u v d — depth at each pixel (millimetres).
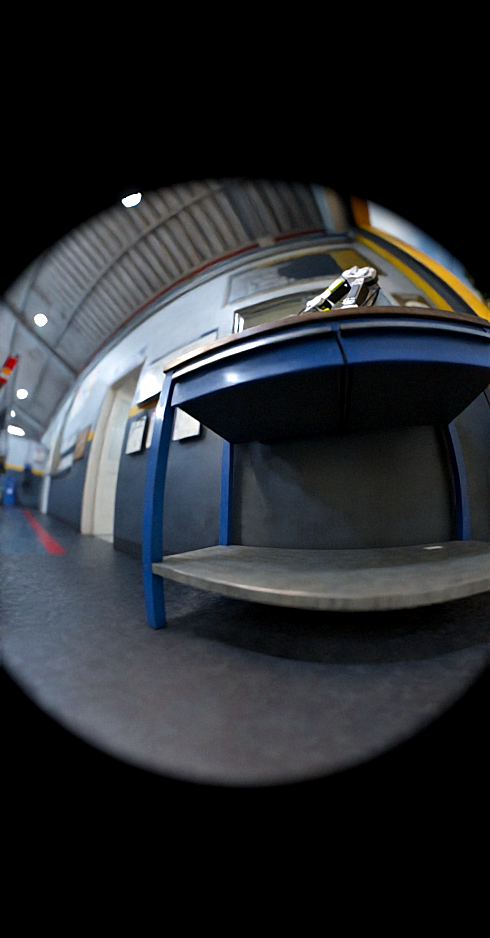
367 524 688
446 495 543
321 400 501
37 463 4185
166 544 1110
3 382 711
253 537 887
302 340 391
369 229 573
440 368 260
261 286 1230
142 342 1964
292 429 708
